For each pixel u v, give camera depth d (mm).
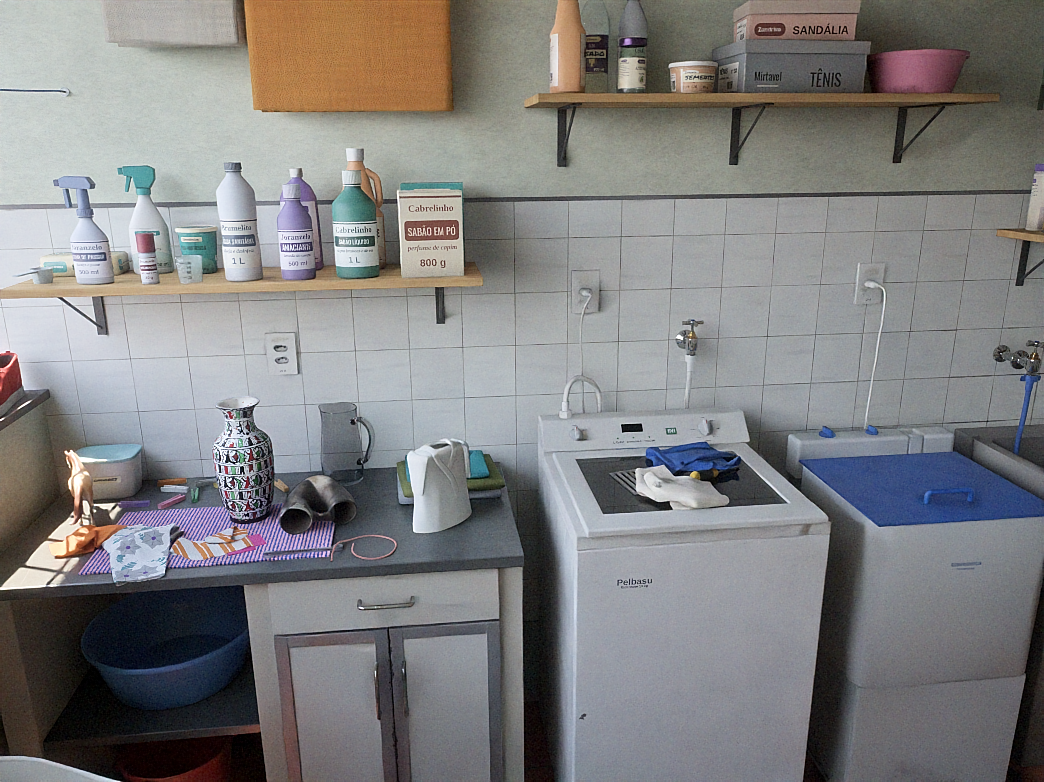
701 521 1796
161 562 1810
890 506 2050
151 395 2245
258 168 2112
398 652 1912
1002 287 2459
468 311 2285
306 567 1810
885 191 2331
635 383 2405
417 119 2125
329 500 2024
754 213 2303
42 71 1991
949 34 2227
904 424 2551
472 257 2243
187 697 2008
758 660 1931
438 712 1977
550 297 2301
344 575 1817
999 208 2387
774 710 1979
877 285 2351
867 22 2192
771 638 1918
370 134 2122
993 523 1991
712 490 1941
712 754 1994
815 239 2346
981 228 2398
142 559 1823
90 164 2062
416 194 1918
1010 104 2303
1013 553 2024
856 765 2169
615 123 2188
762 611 1894
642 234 2282
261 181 2122
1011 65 2272
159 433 2277
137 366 2218
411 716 1971
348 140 2119
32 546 1917
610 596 1834
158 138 2064
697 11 2132
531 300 2297
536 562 2534
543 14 2090
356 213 1913
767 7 1974
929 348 2488
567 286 2298
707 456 2139
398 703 1951
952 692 2138
